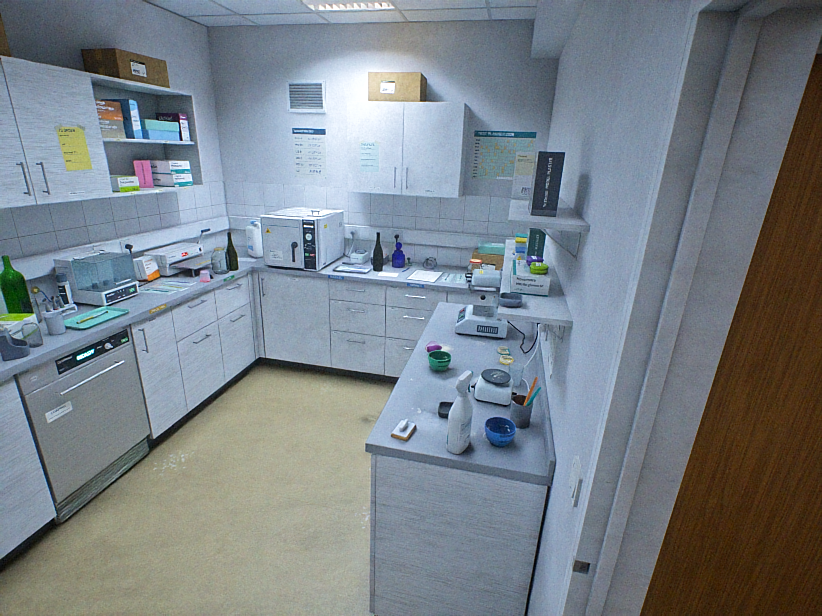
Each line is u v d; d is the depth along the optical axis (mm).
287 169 3736
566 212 1423
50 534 2091
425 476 1412
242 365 3476
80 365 2106
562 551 1058
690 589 1066
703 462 952
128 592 1837
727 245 628
